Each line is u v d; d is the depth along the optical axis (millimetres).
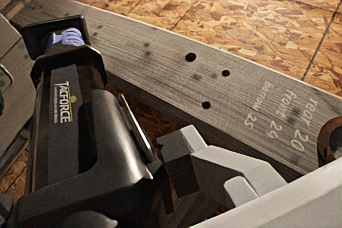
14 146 584
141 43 662
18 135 591
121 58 652
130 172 86
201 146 78
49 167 96
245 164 64
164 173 92
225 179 69
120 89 663
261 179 58
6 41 480
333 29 612
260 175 60
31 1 961
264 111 486
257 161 64
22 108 580
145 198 81
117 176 83
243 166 64
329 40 598
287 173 428
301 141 439
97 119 113
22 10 943
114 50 675
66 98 143
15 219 71
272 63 606
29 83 568
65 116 126
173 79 578
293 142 442
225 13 730
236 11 723
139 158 97
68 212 73
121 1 889
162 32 664
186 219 278
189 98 542
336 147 418
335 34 603
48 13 871
